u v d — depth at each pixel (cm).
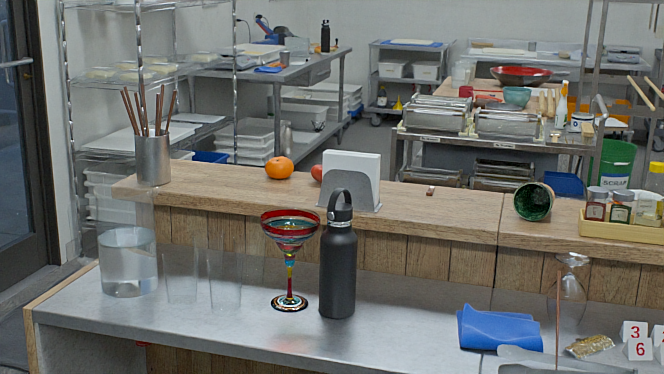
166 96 475.5
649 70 618.8
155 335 137.0
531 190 162.7
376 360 128.4
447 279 161.3
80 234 390.1
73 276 158.3
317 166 177.5
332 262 139.1
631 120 638.6
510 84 471.8
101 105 404.1
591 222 146.4
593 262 151.6
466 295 154.5
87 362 163.2
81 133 388.6
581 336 138.7
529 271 155.8
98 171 396.2
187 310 144.6
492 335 136.4
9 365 287.2
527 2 692.0
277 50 530.7
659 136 648.3
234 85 468.0
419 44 691.3
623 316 147.2
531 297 154.4
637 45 677.0
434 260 160.8
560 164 604.3
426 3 717.0
